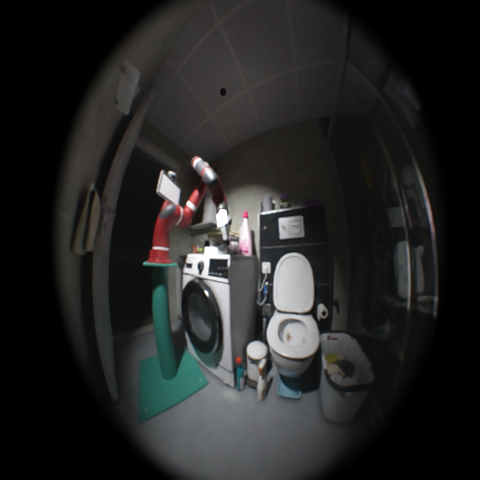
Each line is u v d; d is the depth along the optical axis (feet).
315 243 2.754
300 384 1.624
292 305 2.565
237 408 1.261
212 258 2.305
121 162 1.272
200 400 1.280
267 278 3.274
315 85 2.200
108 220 1.238
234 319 2.059
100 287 0.814
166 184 2.065
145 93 1.549
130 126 1.139
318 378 1.582
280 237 3.205
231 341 1.860
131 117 1.456
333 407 0.736
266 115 3.631
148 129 2.786
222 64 1.897
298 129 3.687
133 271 5.269
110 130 0.694
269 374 2.061
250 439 0.743
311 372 1.838
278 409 1.202
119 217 7.184
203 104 2.989
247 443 0.684
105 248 1.201
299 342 2.053
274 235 3.343
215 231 3.653
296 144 3.672
